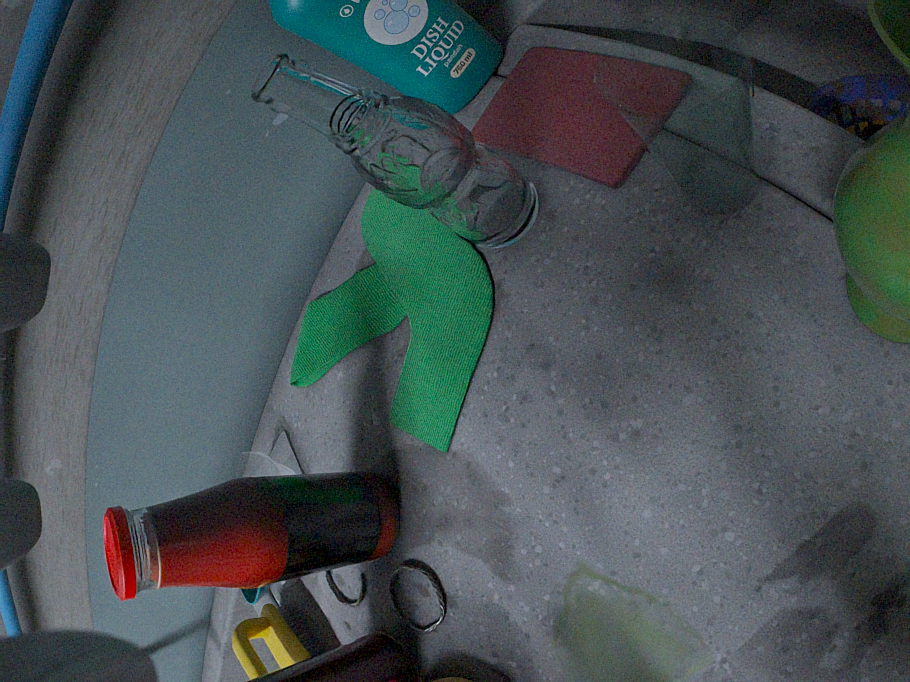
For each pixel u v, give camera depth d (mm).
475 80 259
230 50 168
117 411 332
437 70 235
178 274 293
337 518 311
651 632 279
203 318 344
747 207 208
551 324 281
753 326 221
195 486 476
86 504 361
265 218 315
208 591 619
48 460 295
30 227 154
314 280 405
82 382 283
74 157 146
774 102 181
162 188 224
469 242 298
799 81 333
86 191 174
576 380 279
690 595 264
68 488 333
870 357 193
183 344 346
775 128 186
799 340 211
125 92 138
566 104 235
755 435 232
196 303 327
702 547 256
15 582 322
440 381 326
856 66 288
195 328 344
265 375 449
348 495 324
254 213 304
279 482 286
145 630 556
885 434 196
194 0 114
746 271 217
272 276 367
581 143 237
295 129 265
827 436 212
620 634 289
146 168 201
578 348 274
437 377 327
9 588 294
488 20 254
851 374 200
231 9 139
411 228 321
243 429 478
